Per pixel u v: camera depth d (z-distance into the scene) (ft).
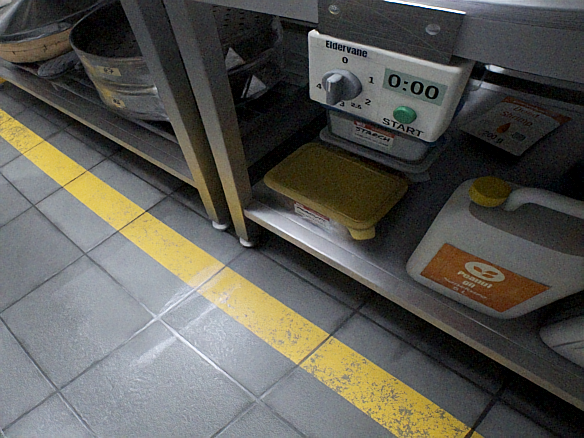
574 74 0.623
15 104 5.715
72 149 4.635
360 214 2.065
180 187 3.853
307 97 3.328
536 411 2.004
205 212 3.580
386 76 0.914
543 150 2.418
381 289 2.089
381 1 0.770
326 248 2.326
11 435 2.517
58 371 2.807
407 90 0.900
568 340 1.537
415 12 0.736
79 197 4.057
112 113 3.769
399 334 2.468
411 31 0.776
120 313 3.059
